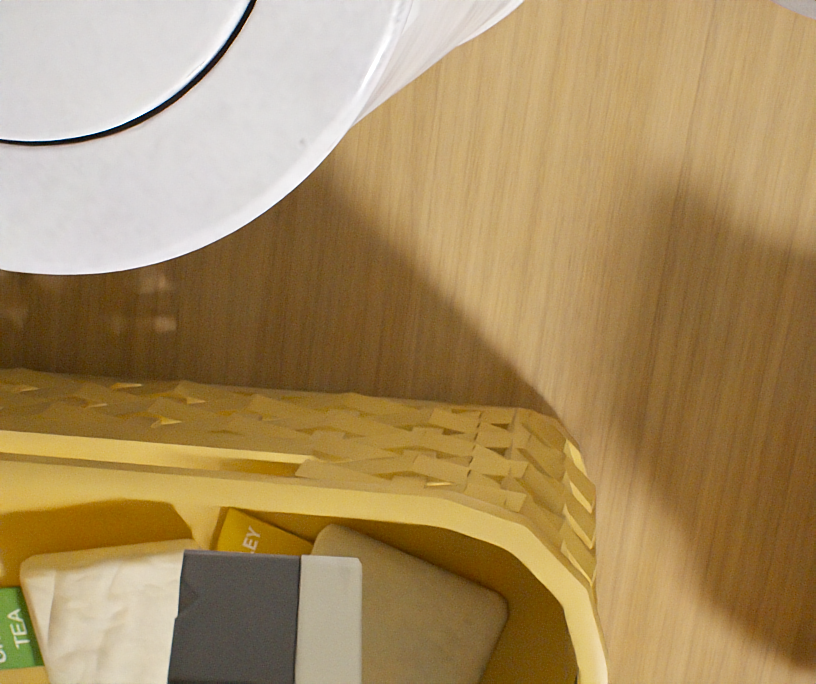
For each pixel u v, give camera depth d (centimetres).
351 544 45.9
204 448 40.3
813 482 43.9
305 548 47.1
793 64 40.9
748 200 42.1
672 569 45.5
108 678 48.6
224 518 47.6
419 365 45.3
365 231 44.5
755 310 42.9
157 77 24.9
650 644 46.3
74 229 26.1
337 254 44.8
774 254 42.4
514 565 46.1
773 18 40.7
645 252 43.0
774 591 45.0
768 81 41.1
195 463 47.2
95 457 47.9
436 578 45.7
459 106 42.9
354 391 45.9
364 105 24.8
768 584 45.0
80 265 26.3
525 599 46.3
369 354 45.5
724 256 42.6
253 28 24.5
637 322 43.6
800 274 42.4
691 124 41.8
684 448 44.4
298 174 25.1
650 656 46.4
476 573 46.4
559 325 44.1
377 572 45.8
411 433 40.8
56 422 41.7
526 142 42.8
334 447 39.7
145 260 26.1
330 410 43.6
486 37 42.3
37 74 25.2
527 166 43.0
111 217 25.9
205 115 25.1
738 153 41.8
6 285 47.2
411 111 43.2
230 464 47.0
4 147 25.9
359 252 44.7
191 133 25.2
